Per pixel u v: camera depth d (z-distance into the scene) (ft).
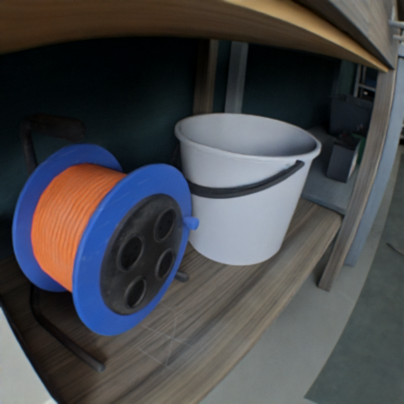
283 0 0.337
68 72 1.892
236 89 3.364
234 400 1.805
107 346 1.316
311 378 1.966
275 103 4.776
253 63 3.817
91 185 1.120
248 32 0.822
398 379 1.808
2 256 1.910
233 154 1.488
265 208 1.698
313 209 2.690
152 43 2.406
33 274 1.182
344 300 2.762
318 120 7.033
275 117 4.961
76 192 1.107
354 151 3.449
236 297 1.715
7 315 1.006
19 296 1.464
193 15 0.430
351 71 8.578
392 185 5.498
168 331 1.459
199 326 1.508
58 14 0.265
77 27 0.525
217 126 2.242
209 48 2.708
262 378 1.994
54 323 1.367
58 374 1.082
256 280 1.852
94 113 2.252
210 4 0.289
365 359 2.071
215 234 1.847
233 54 3.203
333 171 3.709
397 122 2.382
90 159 1.360
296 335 2.387
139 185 1.064
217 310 1.618
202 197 1.760
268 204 1.685
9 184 1.821
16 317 1.316
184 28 0.868
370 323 2.457
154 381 1.177
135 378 1.176
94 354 1.255
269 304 1.677
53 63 1.747
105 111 2.333
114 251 0.992
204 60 2.791
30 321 1.327
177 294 1.700
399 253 3.474
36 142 1.911
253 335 1.474
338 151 3.570
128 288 1.127
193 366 1.281
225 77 3.454
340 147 3.535
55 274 1.124
